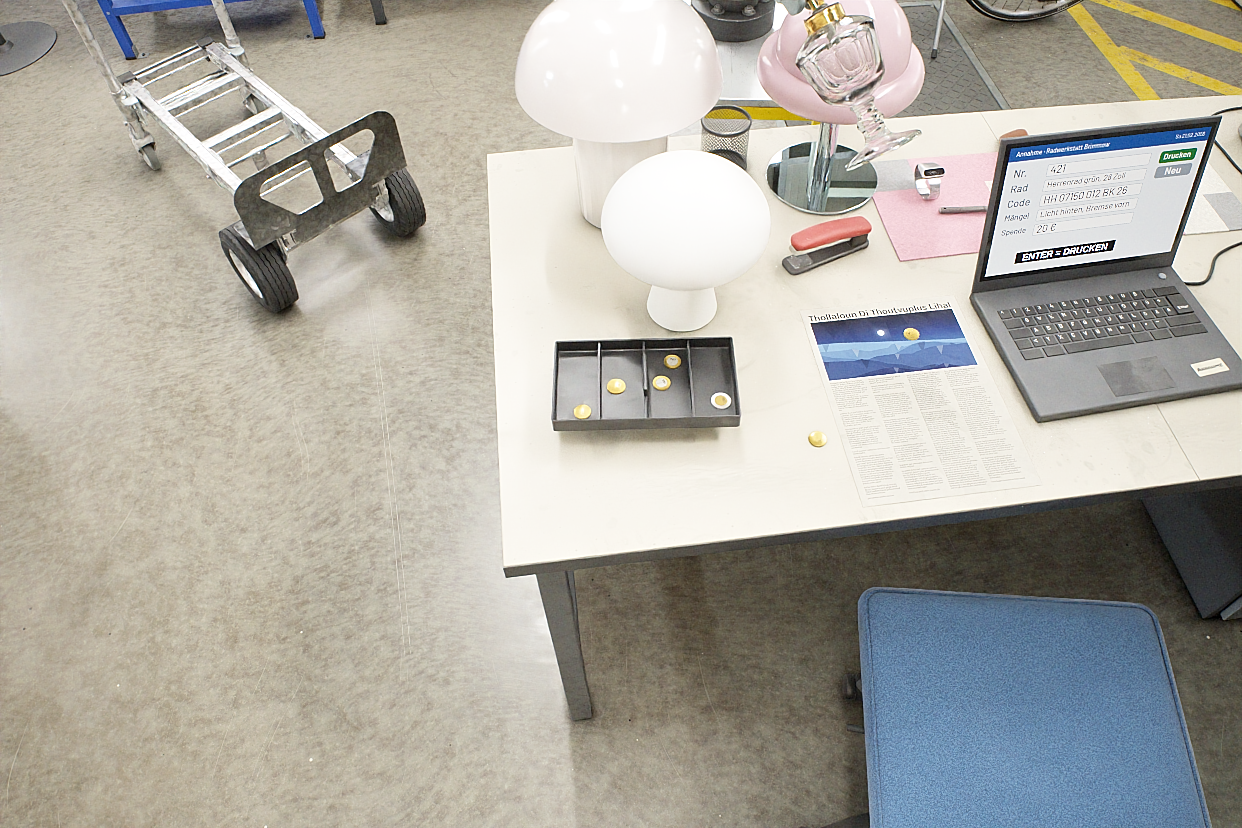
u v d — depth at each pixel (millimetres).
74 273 2436
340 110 2866
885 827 1136
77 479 2021
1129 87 2877
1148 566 1838
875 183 1420
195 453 2059
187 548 1909
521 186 1444
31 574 1875
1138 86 2880
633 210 1074
